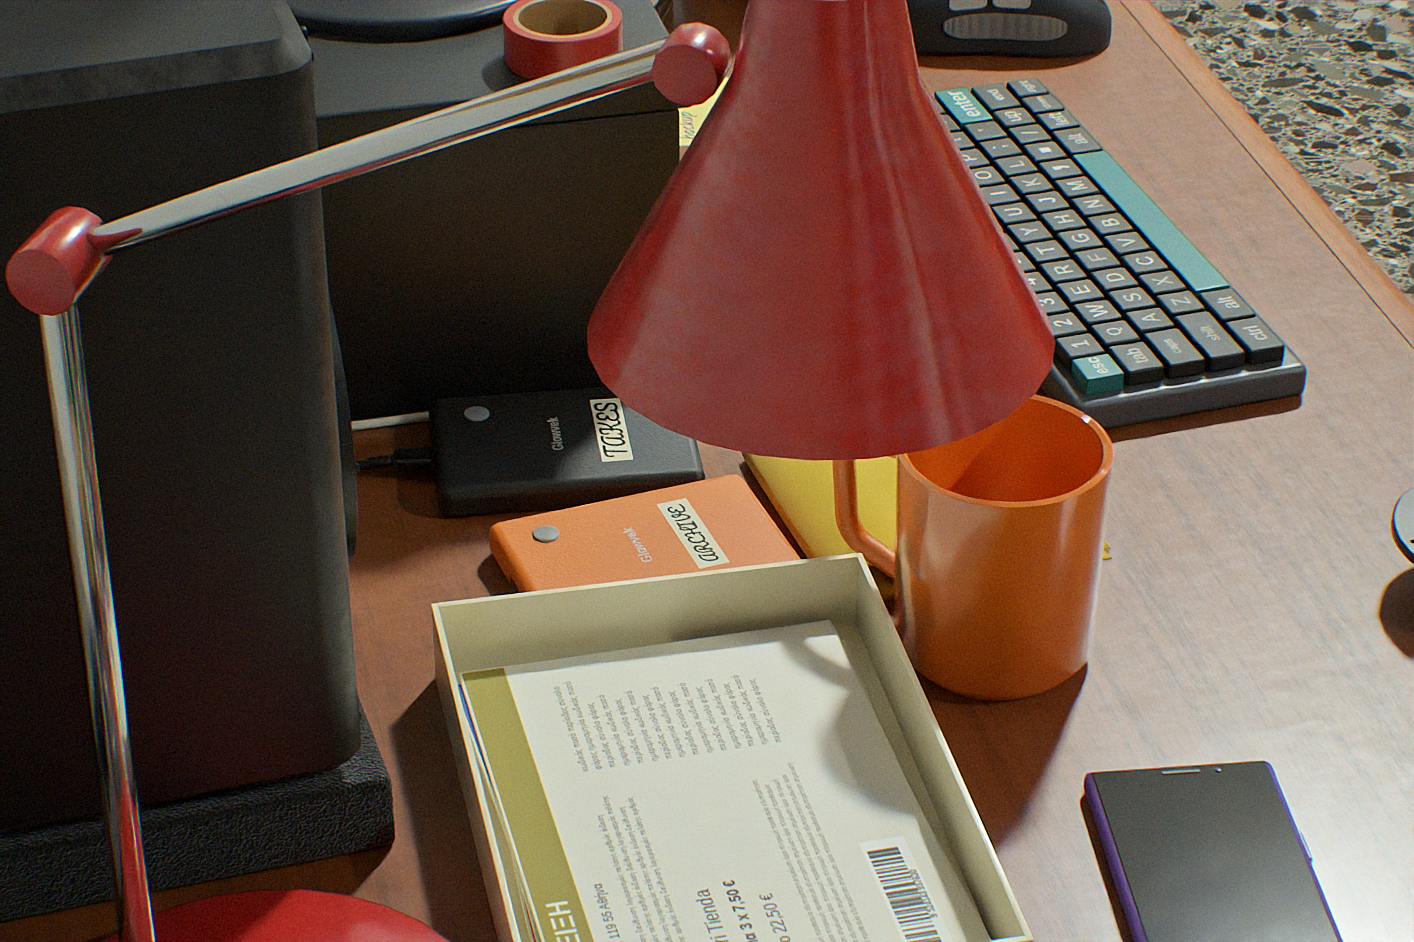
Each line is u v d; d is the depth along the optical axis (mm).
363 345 1394
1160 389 1408
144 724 1103
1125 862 1146
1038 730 1228
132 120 983
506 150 1361
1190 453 1393
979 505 1187
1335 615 1292
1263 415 1419
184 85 983
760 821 1163
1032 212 1534
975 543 1197
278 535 1080
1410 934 1128
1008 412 822
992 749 1218
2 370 1015
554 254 1394
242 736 1119
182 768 1118
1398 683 1253
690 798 1174
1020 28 1714
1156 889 1133
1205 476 1378
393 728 1228
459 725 1177
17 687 1079
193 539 1070
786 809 1168
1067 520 1196
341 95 1347
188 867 1143
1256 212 1578
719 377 808
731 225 805
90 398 1030
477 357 1412
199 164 998
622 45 1373
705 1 1783
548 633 1253
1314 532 1342
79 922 1133
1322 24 3527
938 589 1217
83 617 975
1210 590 1306
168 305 1021
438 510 1355
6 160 977
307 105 1005
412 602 1298
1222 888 1134
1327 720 1233
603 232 1394
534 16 1382
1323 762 1211
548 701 1223
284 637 1102
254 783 1137
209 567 1078
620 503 1332
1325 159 3256
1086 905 1142
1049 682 1237
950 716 1235
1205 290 1466
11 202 985
